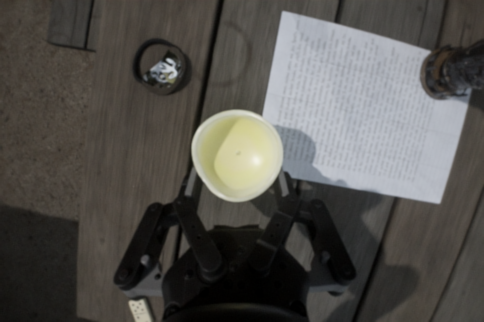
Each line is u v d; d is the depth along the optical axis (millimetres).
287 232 139
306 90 262
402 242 301
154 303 300
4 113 948
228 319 72
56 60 923
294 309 97
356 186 284
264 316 75
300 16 248
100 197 273
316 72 259
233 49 252
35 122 962
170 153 268
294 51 254
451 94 260
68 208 1034
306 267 300
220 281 107
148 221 136
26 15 883
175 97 258
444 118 274
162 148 267
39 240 1055
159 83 233
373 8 250
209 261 107
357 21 251
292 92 261
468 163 286
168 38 247
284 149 272
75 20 512
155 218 139
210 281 107
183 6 242
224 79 257
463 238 305
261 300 100
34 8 880
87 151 263
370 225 294
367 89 264
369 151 277
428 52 259
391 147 277
